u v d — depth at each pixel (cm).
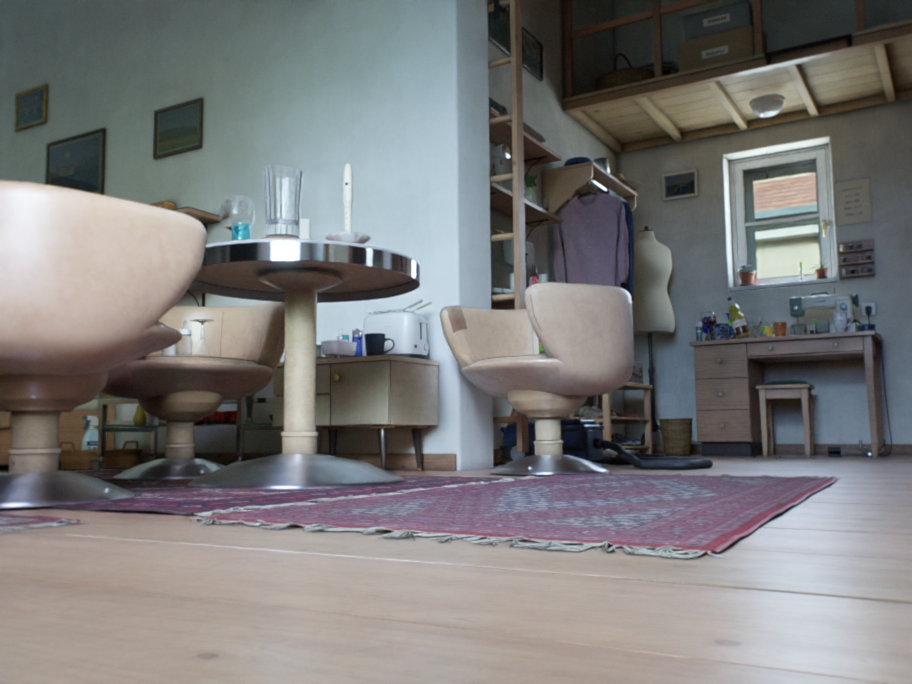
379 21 398.0
